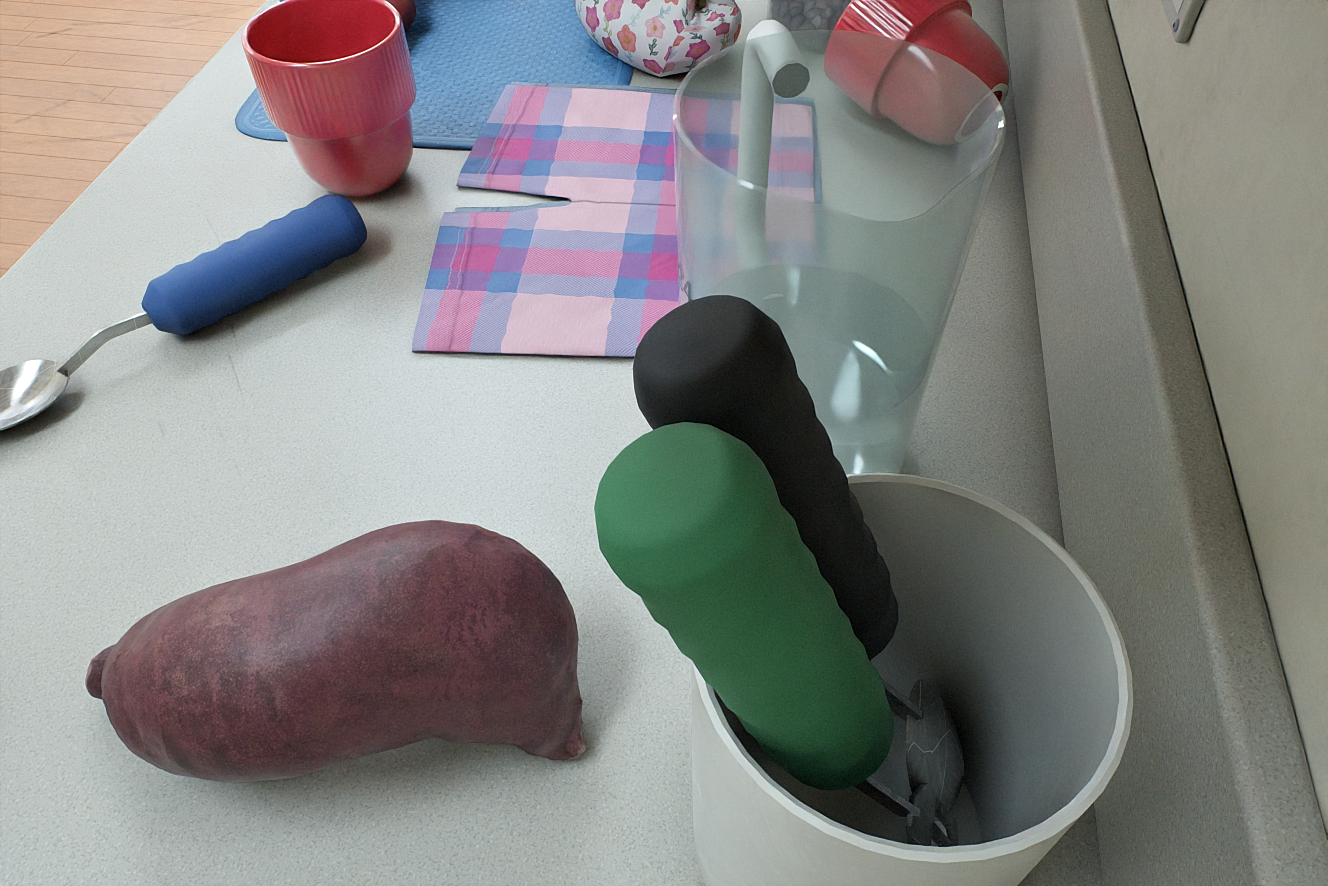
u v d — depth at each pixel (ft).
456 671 0.966
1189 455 0.969
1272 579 0.861
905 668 1.050
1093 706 0.765
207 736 0.930
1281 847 0.721
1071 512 1.271
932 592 0.941
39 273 1.684
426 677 0.954
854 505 0.726
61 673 1.185
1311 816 0.736
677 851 1.042
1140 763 0.950
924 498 0.853
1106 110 1.388
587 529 1.320
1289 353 0.881
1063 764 0.811
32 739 1.130
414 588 0.958
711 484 0.517
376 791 1.087
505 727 1.025
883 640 0.794
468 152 1.918
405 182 1.853
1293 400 0.863
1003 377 1.502
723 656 0.583
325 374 1.518
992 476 1.375
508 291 1.622
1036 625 0.852
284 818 1.068
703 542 0.508
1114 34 1.541
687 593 0.525
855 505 0.728
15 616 1.238
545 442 1.422
